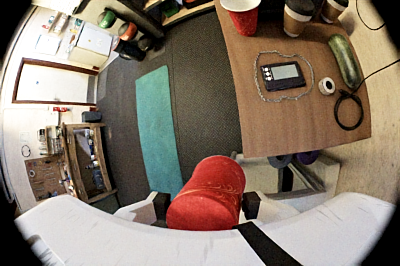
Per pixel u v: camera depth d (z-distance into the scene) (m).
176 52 1.306
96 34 1.506
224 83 1.122
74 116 1.660
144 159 1.550
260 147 0.252
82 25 1.120
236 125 1.101
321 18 0.149
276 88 0.221
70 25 1.095
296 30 0.168
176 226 0.066
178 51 1.295
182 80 1.286
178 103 1.314
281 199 0.296
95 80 2.199
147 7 0.855
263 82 0.242
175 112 1.332
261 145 0.251
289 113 0.225
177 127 1.330
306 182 0.342
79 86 1.802
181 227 0.065
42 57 0.741
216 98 1.159
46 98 1.062
